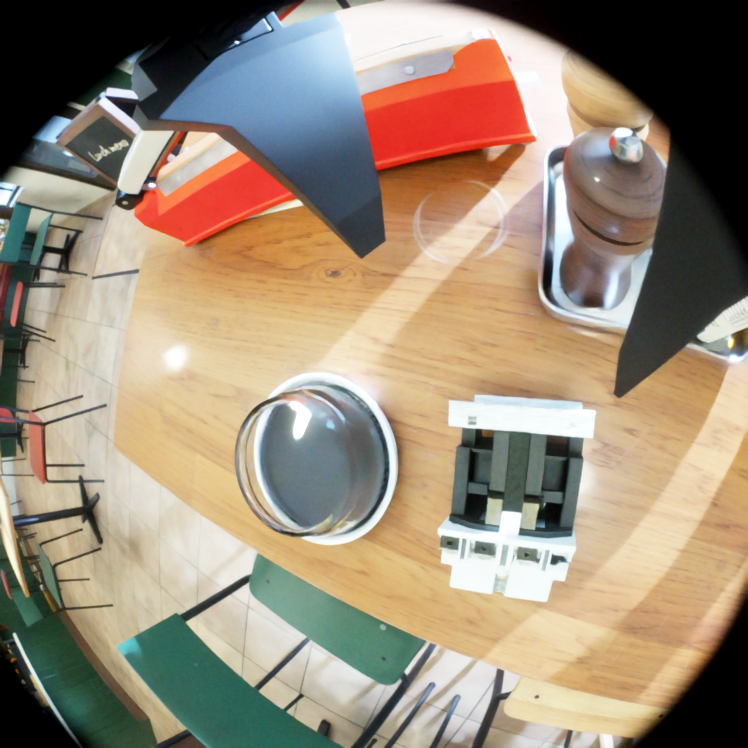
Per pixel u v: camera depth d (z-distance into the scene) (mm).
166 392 441
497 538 183
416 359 288
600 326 207
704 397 182
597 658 218
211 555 1541
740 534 161
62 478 2568
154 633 586
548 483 185
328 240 320
